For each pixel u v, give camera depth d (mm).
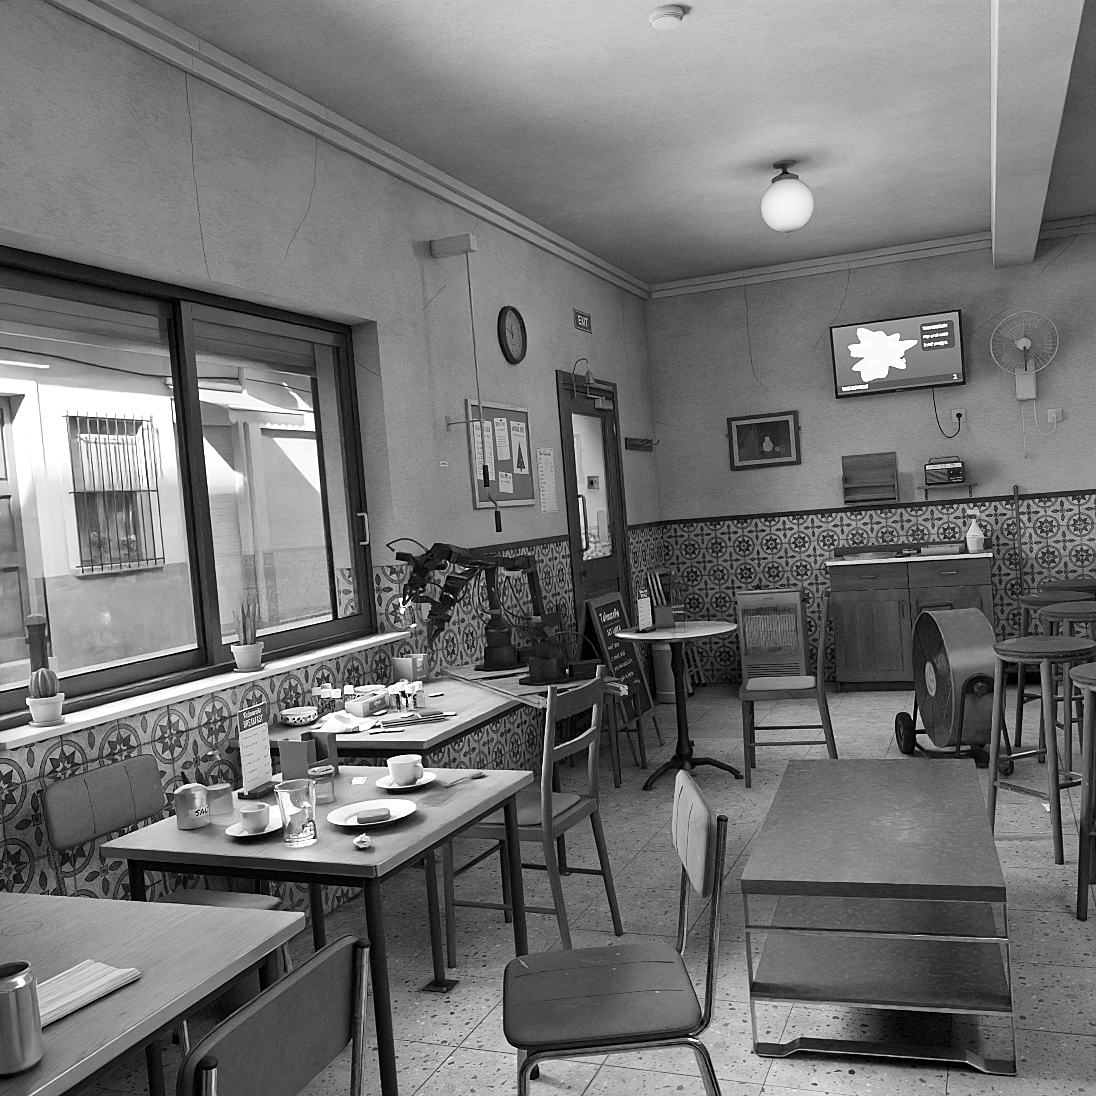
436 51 3693
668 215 6071
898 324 7234
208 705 3385
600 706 3464
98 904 1936
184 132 3442
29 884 2733
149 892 3108
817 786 3431
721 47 3850
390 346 4557
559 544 6188
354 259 4335
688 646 7767
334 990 1474
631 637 5193
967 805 3108
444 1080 2686
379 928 2088
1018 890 3605
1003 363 7180
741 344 7809
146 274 3373
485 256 5492
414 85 3967
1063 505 7103
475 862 3490
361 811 2351
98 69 3116
